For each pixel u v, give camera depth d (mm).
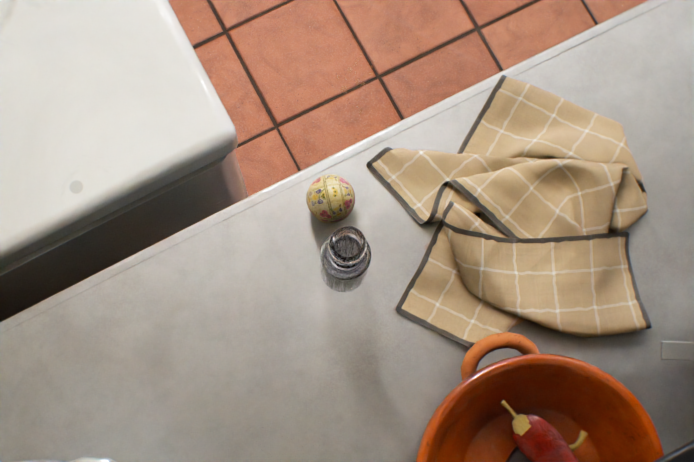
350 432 944
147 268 967
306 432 944
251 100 1906
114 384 951
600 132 970
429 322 956
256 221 974
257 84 1909
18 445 943
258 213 975
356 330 958
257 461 940
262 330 958
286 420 946
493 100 983
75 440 944
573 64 996
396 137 985
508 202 952
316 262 968
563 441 893
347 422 945
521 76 994
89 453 942
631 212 954
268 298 963
